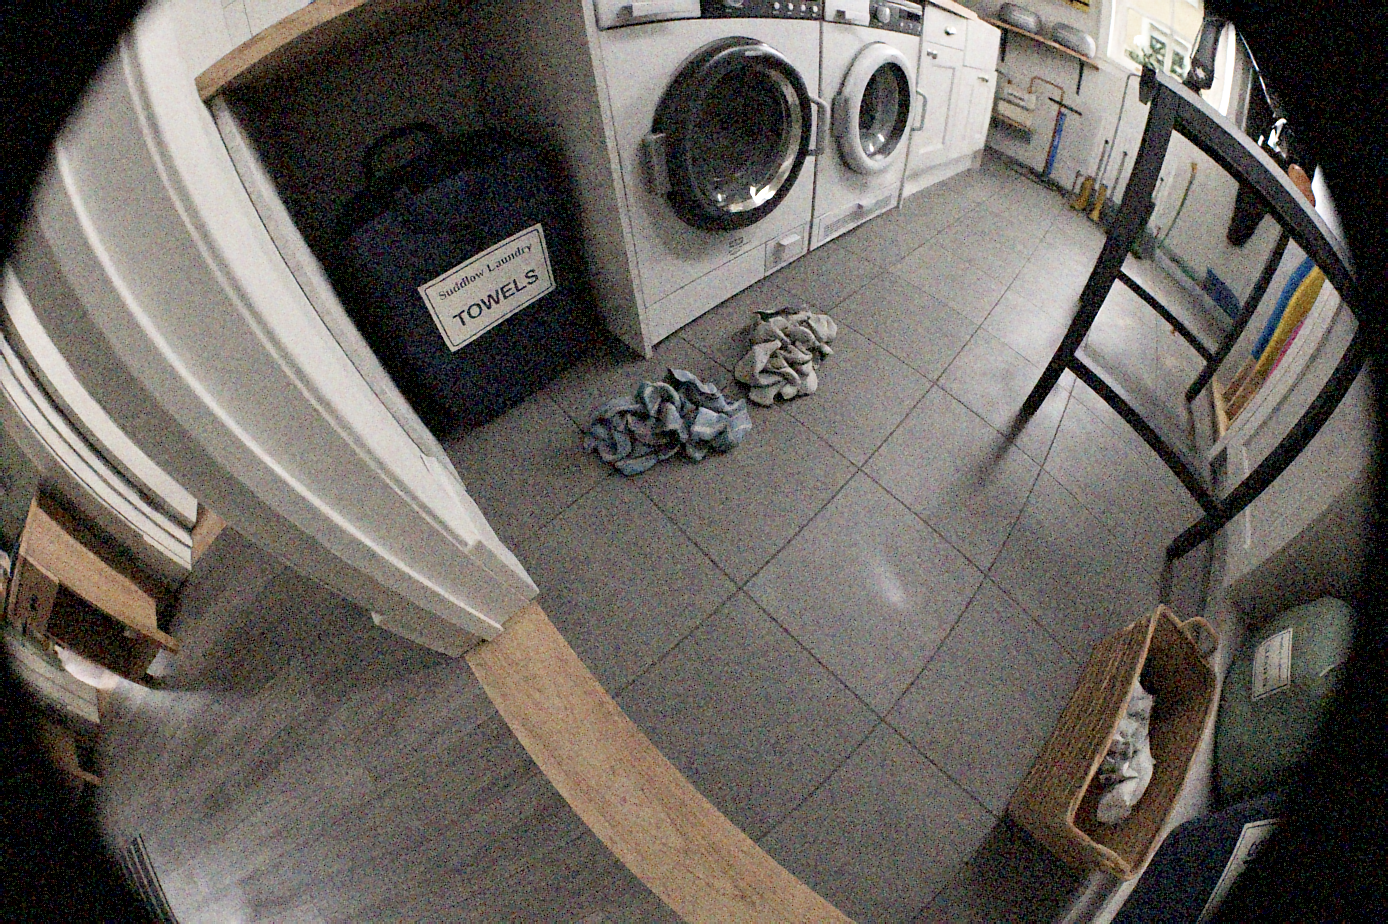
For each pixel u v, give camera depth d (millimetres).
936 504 781
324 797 514
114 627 492
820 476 840
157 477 749
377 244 559
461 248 663
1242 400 621
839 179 1095
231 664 657
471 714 639
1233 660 312
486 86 736
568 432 950
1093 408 864
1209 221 964
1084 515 715
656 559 780
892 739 566
